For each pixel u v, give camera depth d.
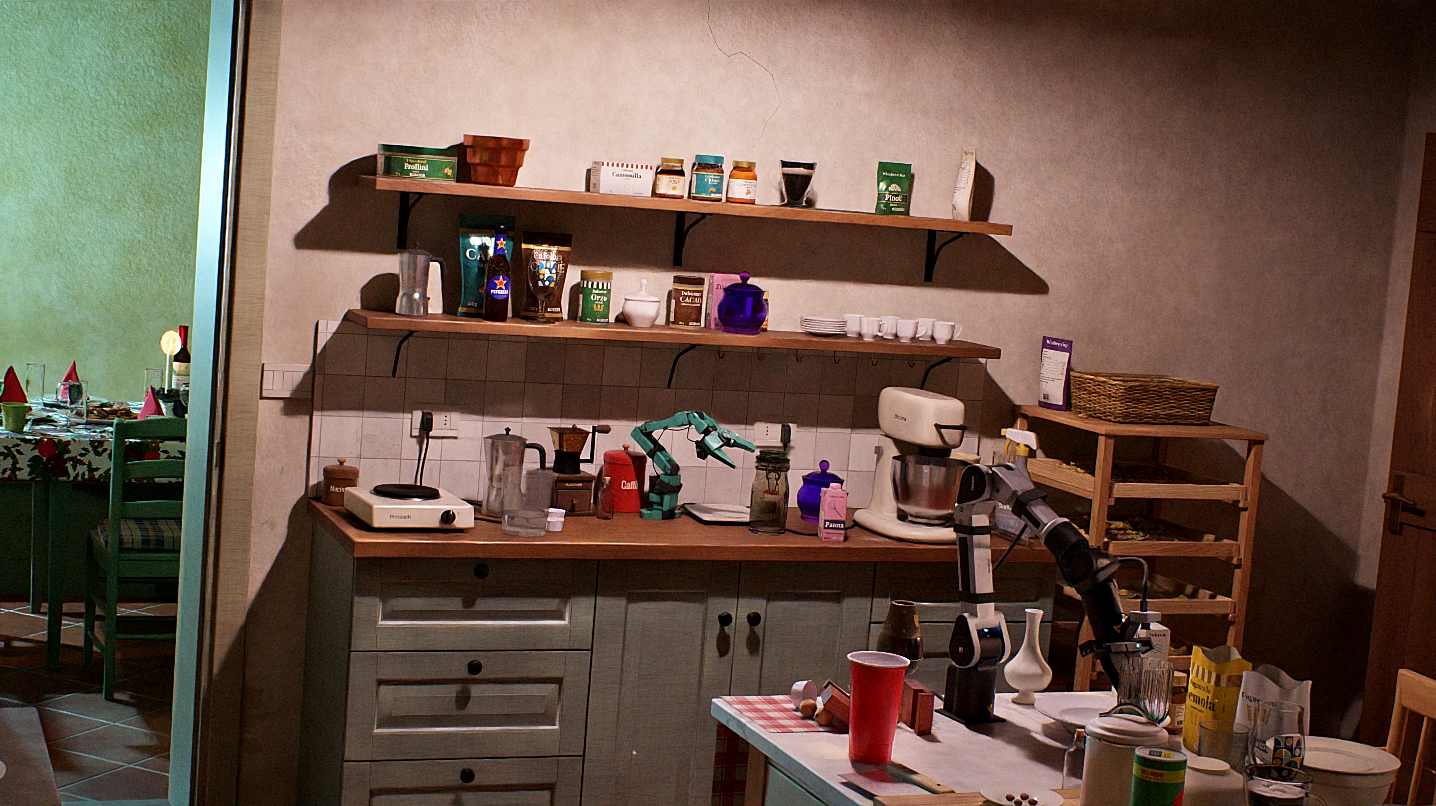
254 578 5.125
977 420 5.765
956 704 3.647
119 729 6.233
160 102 8.274
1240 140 5.972
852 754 3.331
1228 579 6.140
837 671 5.149
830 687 3.556
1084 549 3.453
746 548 4.976
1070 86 5.757
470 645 4.805
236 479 5.063
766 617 5.070
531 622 4.856
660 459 5.209
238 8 4.983
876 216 5.354
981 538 3.645
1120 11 5.784
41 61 8.096
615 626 4.926
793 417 5.559
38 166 8.139
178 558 6.610
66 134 8.162
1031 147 5.737
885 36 5.544
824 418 5.601
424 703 4.784
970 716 3.629
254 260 5.015
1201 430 5.481
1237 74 5.942
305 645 5.180
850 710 3.333
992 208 5.718
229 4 5.118
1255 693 3.378
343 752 4.742
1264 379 6.100
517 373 5.285
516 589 4.835
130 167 8.263
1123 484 5.395
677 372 5.437
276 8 4.961
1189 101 5.897
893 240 5.624
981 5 5.631
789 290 5.535
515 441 5.057
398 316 5.000
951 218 5.677
